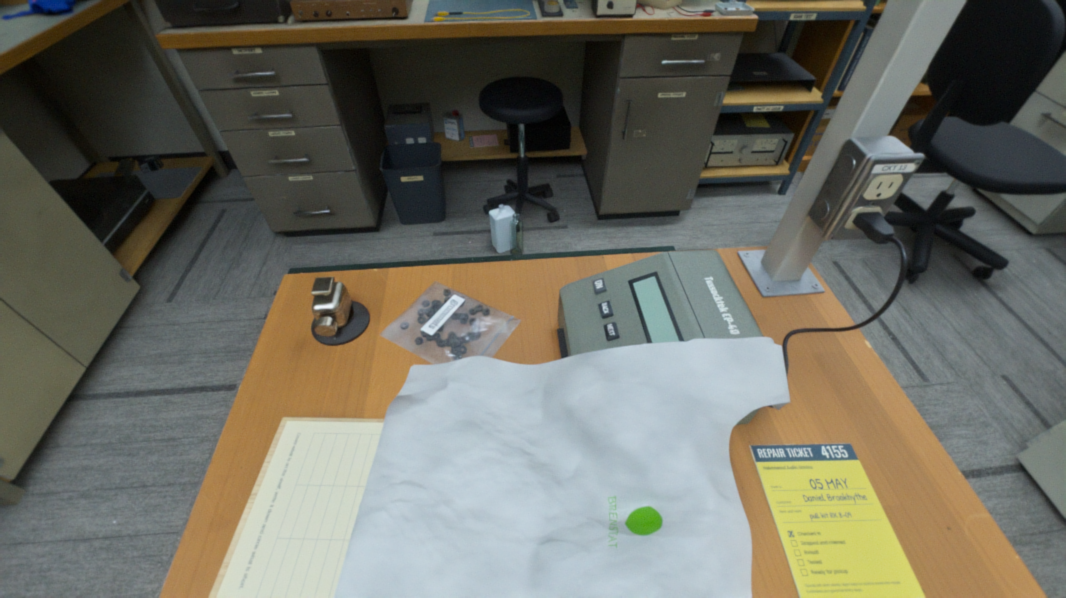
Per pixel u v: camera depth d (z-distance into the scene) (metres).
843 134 0.476
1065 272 1.896
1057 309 1.752
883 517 0.418
